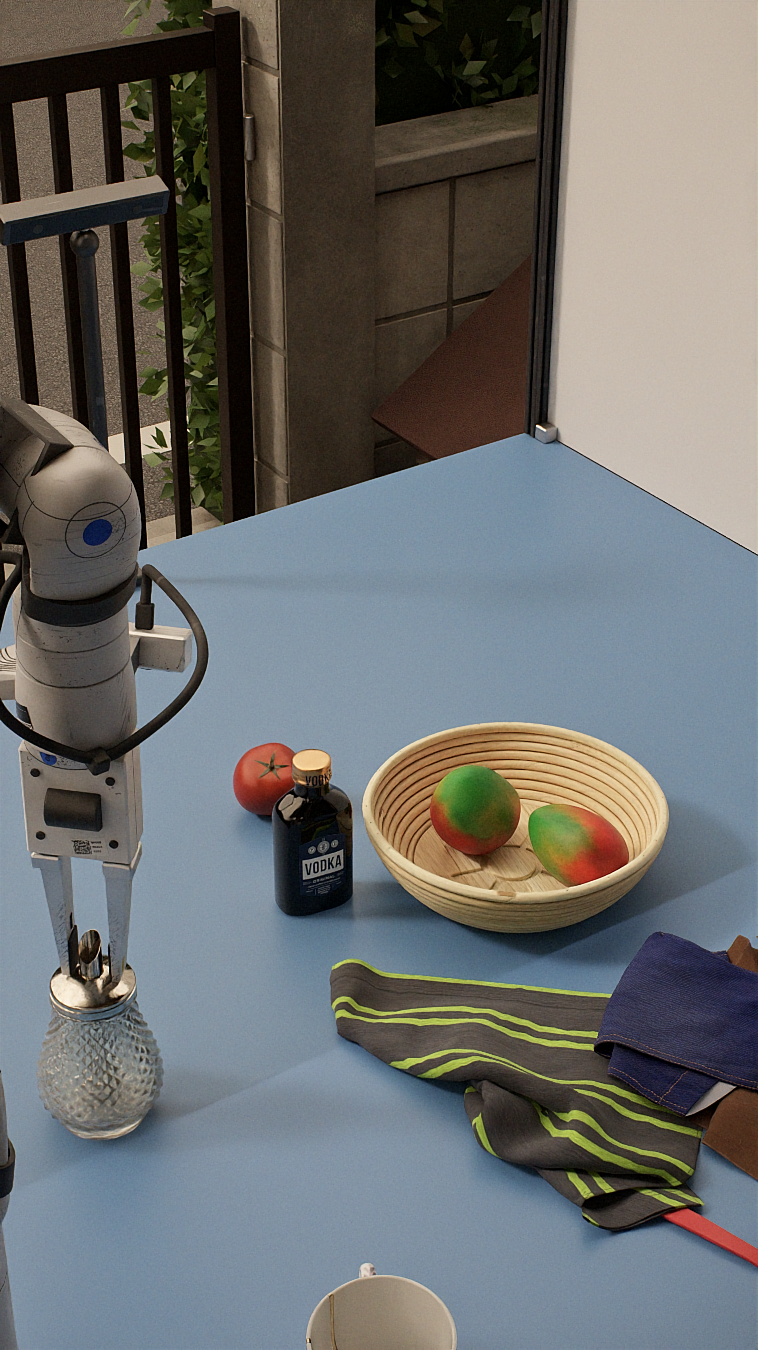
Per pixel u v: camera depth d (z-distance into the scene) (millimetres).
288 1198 1466
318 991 1651
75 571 1226
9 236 1953
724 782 1895
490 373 3076
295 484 3157
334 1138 1515
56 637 1266
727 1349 1357
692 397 2266
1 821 1840
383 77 3182
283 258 2969
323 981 1661
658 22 2137
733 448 2236
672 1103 1525
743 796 1877
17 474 1219
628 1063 1549
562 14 2244
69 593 1239
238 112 2905
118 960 1452
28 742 1325
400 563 2237
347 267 3033
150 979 1662
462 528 2304
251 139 2920
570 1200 1459
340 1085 1561
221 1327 1370
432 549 2263
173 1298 1390
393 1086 1561
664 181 2200
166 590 1414
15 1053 1589
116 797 1355
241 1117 1533
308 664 2063
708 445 2268
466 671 2053
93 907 1739
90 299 2032
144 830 1830
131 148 3509
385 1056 1569
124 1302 1387
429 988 1650
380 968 1675
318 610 2152
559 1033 1600
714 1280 1405
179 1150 1504
